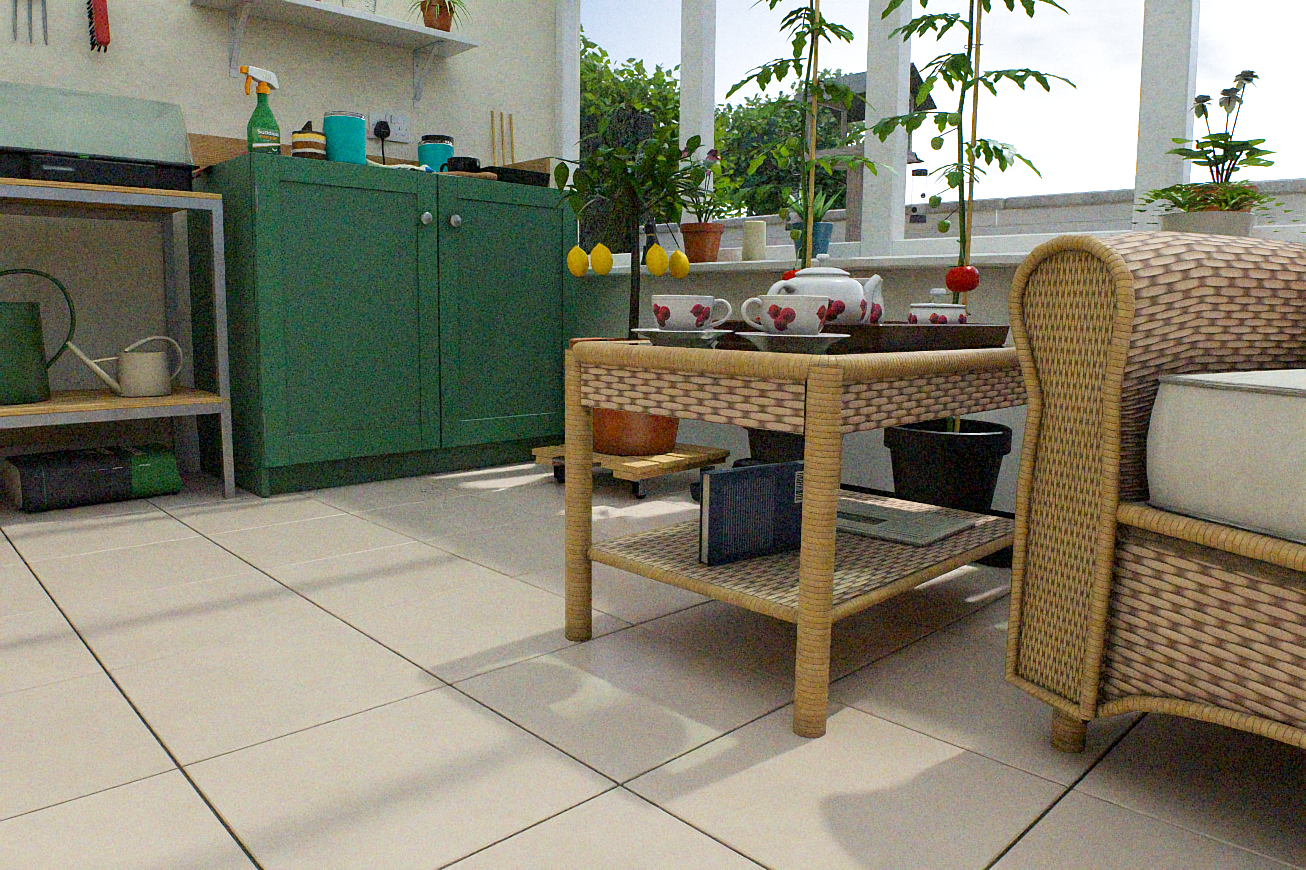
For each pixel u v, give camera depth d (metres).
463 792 0.883
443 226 2.476
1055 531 0.945
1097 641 0.887
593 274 3.026
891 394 1.056
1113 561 0.878
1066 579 0.933
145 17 2.359
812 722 1.006
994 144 1.788
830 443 0.963
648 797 0.881
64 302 2.306
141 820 0.812
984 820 0.840
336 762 0.935
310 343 2.250
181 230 2.493
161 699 1.071
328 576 1.590
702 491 1.206
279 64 2.629
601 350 1.198
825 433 0.960
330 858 0.767
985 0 1.802
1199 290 0.884
